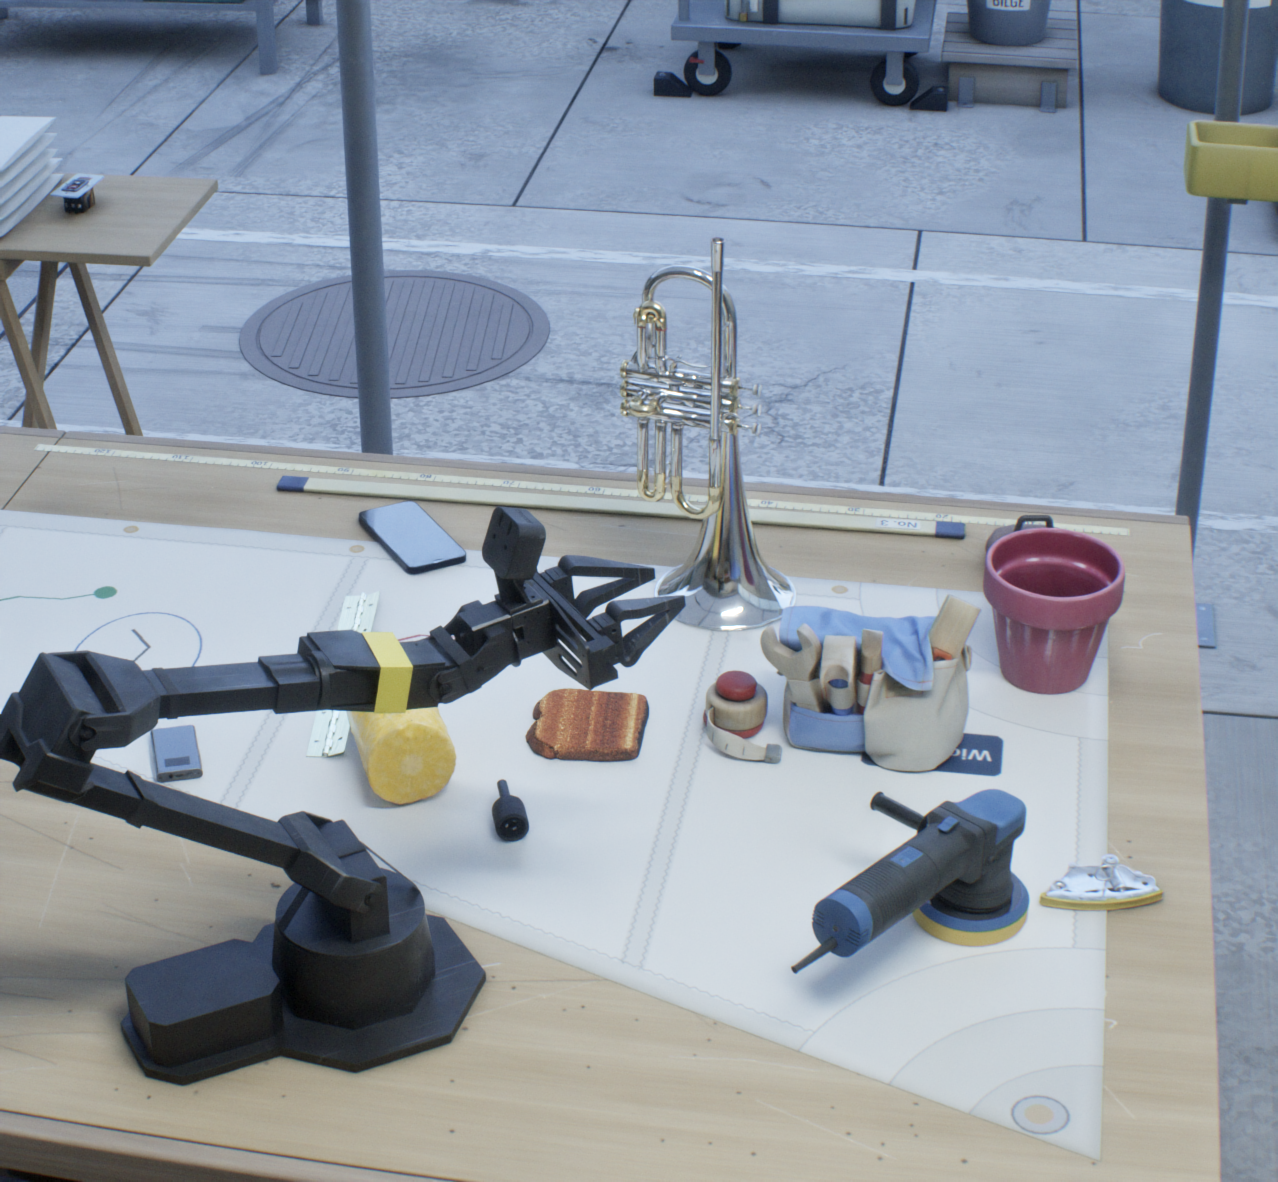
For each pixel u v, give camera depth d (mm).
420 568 2649
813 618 2316
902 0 6199
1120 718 2333
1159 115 6224
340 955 1947
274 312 5307
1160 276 5283
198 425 4832
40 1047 1984
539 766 2317
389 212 5803
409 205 5837
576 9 7214
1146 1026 1929
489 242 5607
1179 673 2397
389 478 2855
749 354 5007
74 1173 1896
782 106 6367
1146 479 4448
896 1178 1796
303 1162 1851
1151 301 5165
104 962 2081
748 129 6217
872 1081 1896
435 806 2267
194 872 2193
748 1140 1846
